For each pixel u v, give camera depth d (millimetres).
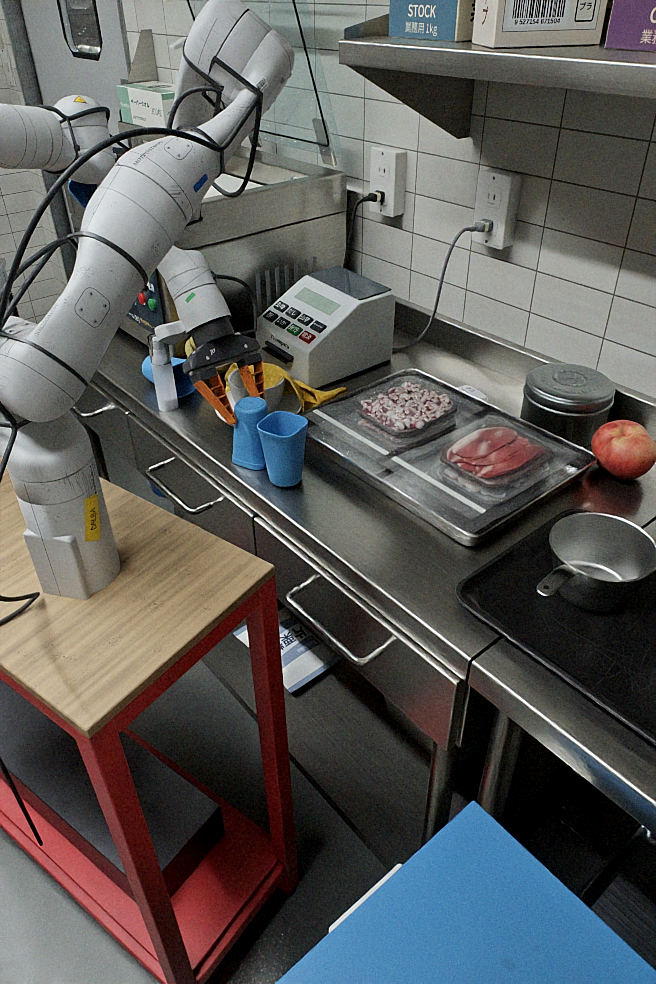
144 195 712
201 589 865
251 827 1360
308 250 1443
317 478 1082
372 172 1391
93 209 710
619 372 1181
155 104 1726
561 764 1423
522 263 1244
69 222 2921
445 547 949
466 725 885
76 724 715
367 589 908
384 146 1377
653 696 747
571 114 1073
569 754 721
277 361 1340
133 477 2568
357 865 1445
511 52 796
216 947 1206
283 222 1373
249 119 767
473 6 897
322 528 985
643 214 1048
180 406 1268
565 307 1212
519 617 841
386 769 1420
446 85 1141
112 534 869
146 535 950
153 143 729
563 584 780
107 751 747
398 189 1374
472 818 743
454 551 942
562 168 1118
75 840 1299
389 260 1497
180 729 1711
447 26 908
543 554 930
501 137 1180
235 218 1301
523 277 1254
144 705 775
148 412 1264
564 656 793
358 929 659
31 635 809
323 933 1344
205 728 1712
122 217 706
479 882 691
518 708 758
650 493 1039
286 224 1380
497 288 1308
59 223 2921
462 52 841
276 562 1072
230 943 1221
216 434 1189
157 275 1268
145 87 1784
